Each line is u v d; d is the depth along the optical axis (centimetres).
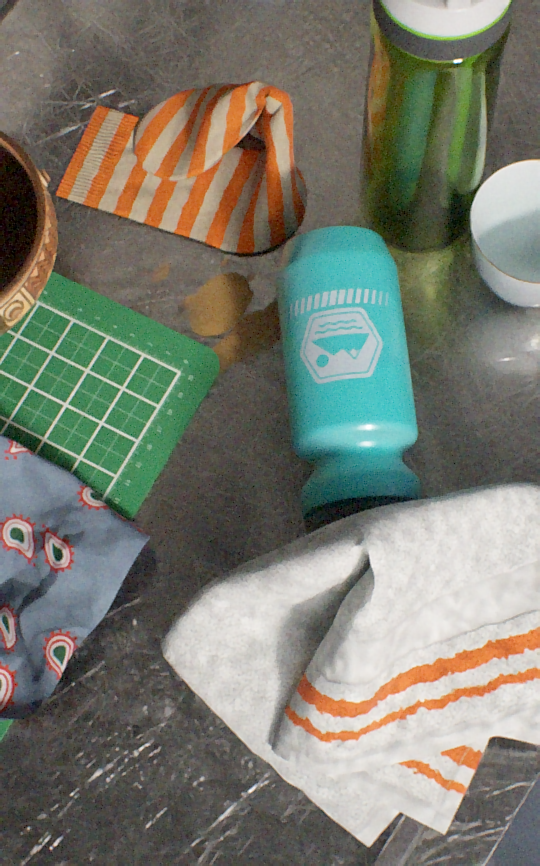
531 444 88.7
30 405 90.1
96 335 91.6
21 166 89.9
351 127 96.5
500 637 80.9
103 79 98.3
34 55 99.1
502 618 81.2
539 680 80.4
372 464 81.7
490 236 91.4
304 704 79.4
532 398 89.7
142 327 91.6
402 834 80.0
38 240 85.1
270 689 81.9
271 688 81.9
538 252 92.2
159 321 92.1
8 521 85.2
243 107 93.5
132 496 87.9
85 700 84.2
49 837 81.6
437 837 81.1
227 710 82.4
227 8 99.9
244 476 88.5
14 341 91.6
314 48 98.6
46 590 83.9
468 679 80.3
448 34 71.0
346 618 76.6
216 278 93.0
